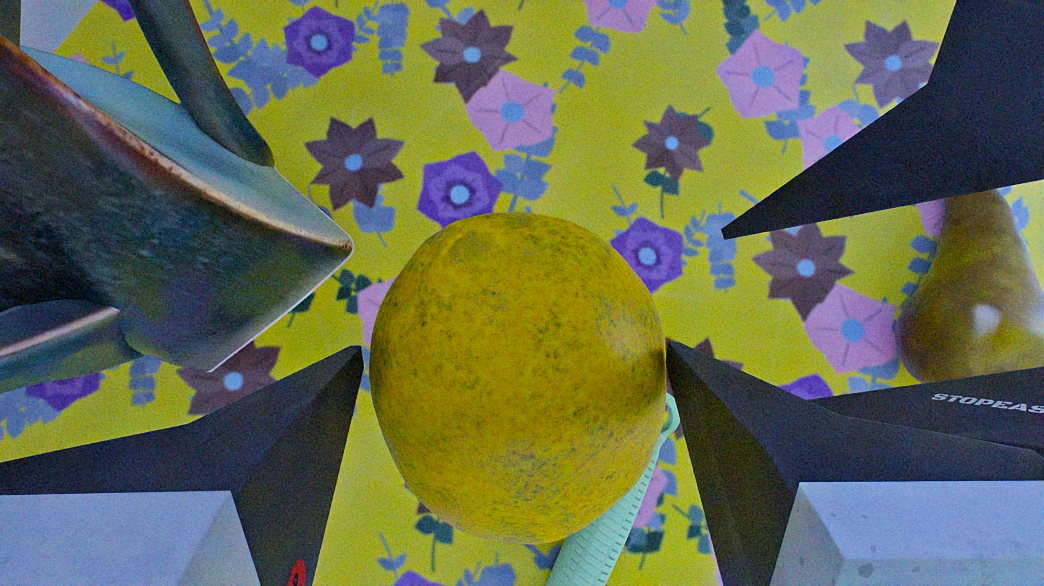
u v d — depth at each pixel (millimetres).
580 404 112
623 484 132
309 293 313
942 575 65
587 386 112
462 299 111
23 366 178
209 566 68
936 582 65
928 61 341
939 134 84
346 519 300
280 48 334
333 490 113
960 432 97
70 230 164
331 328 313
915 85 339
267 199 247
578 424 113
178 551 65
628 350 118
